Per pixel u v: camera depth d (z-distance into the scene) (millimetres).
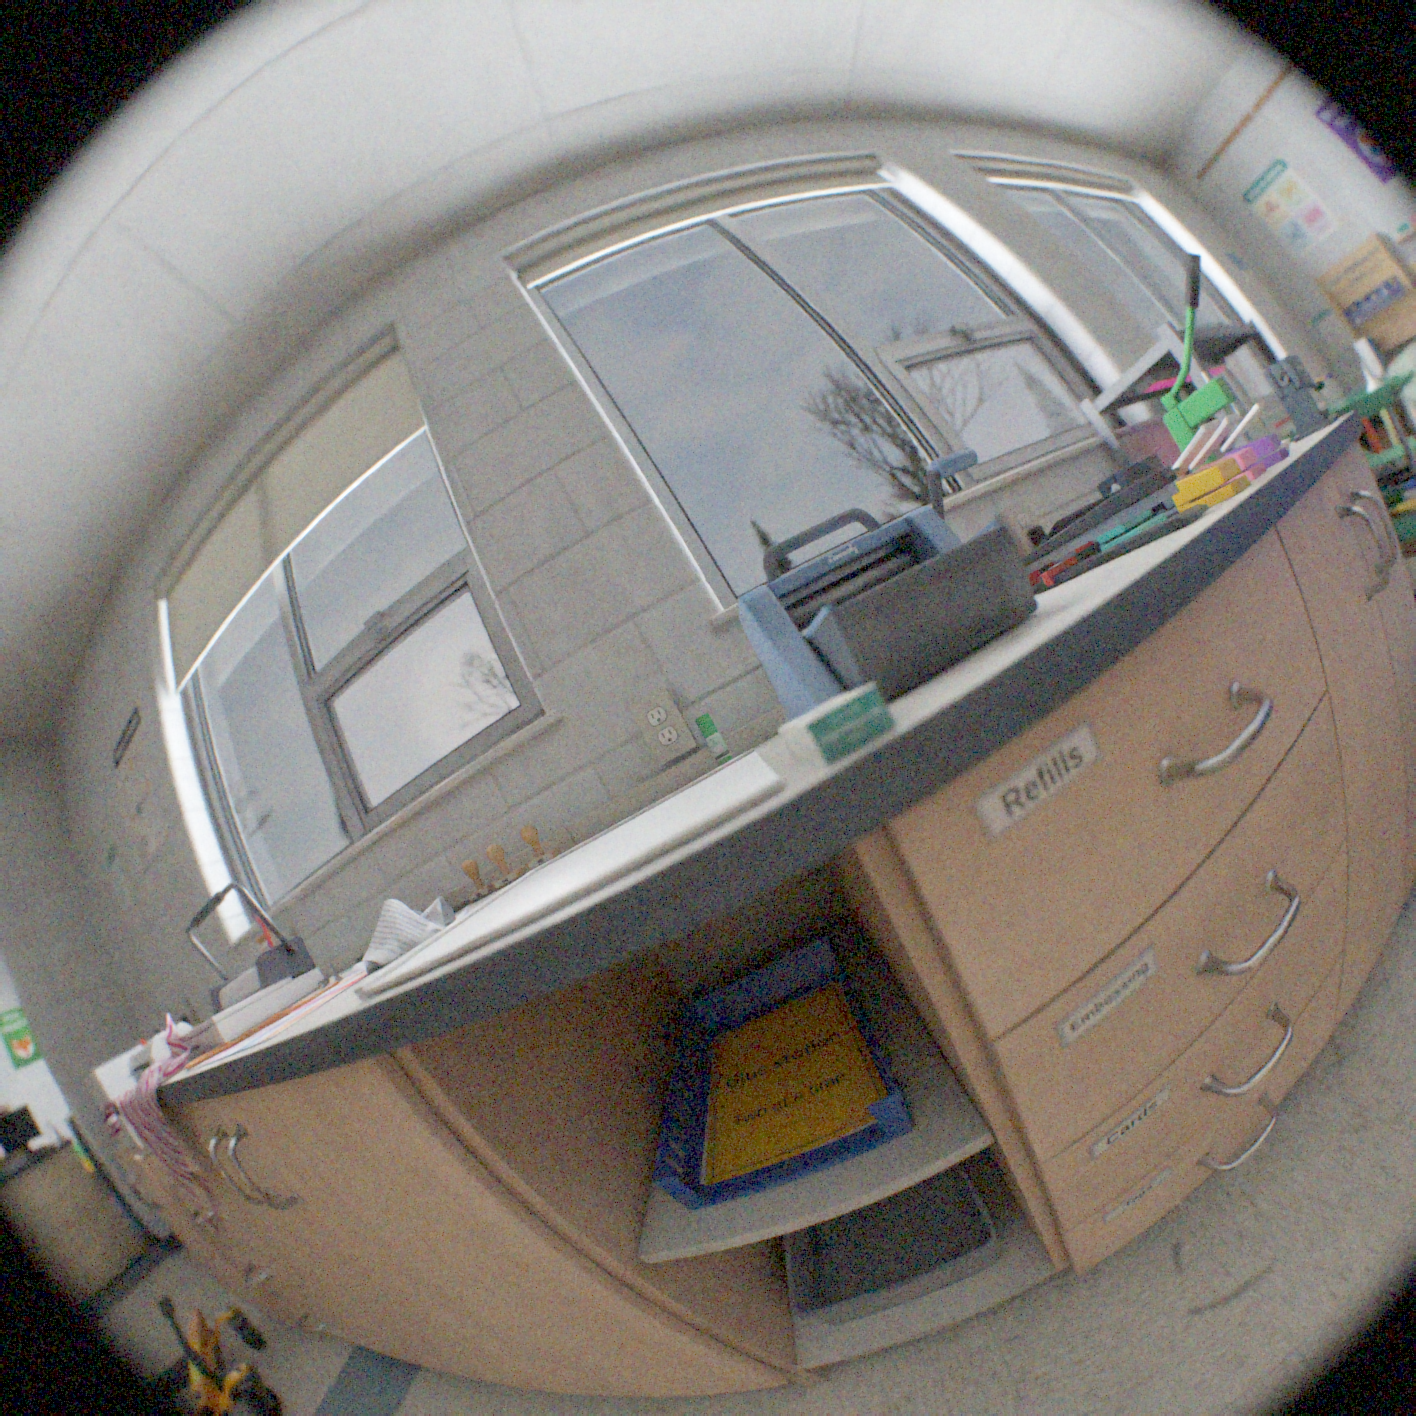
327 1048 203
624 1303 227
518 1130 285
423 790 962
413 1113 228
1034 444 935
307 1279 238
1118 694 219
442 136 474
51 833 757
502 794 829
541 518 822
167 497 844
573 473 821
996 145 790
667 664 819
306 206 430
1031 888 221
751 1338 256
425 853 829
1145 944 219
